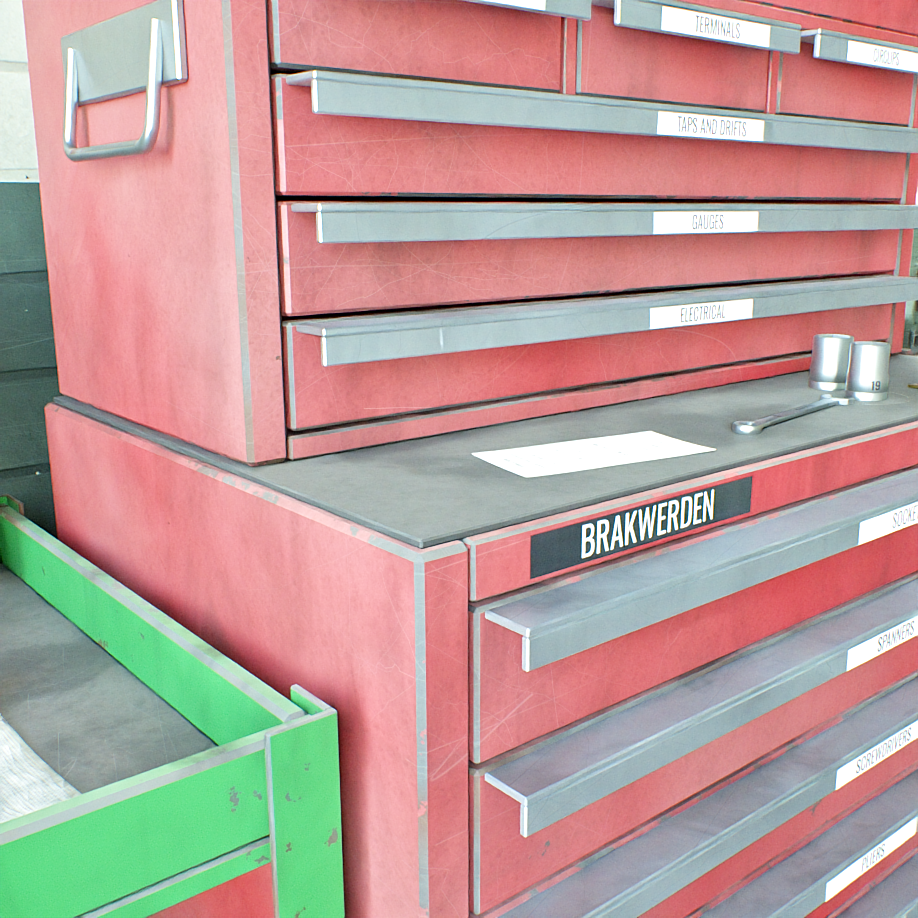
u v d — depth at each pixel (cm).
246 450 52.3
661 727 48.7
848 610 62.8
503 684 44.6
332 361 51.1
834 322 84.8
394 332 53.2
